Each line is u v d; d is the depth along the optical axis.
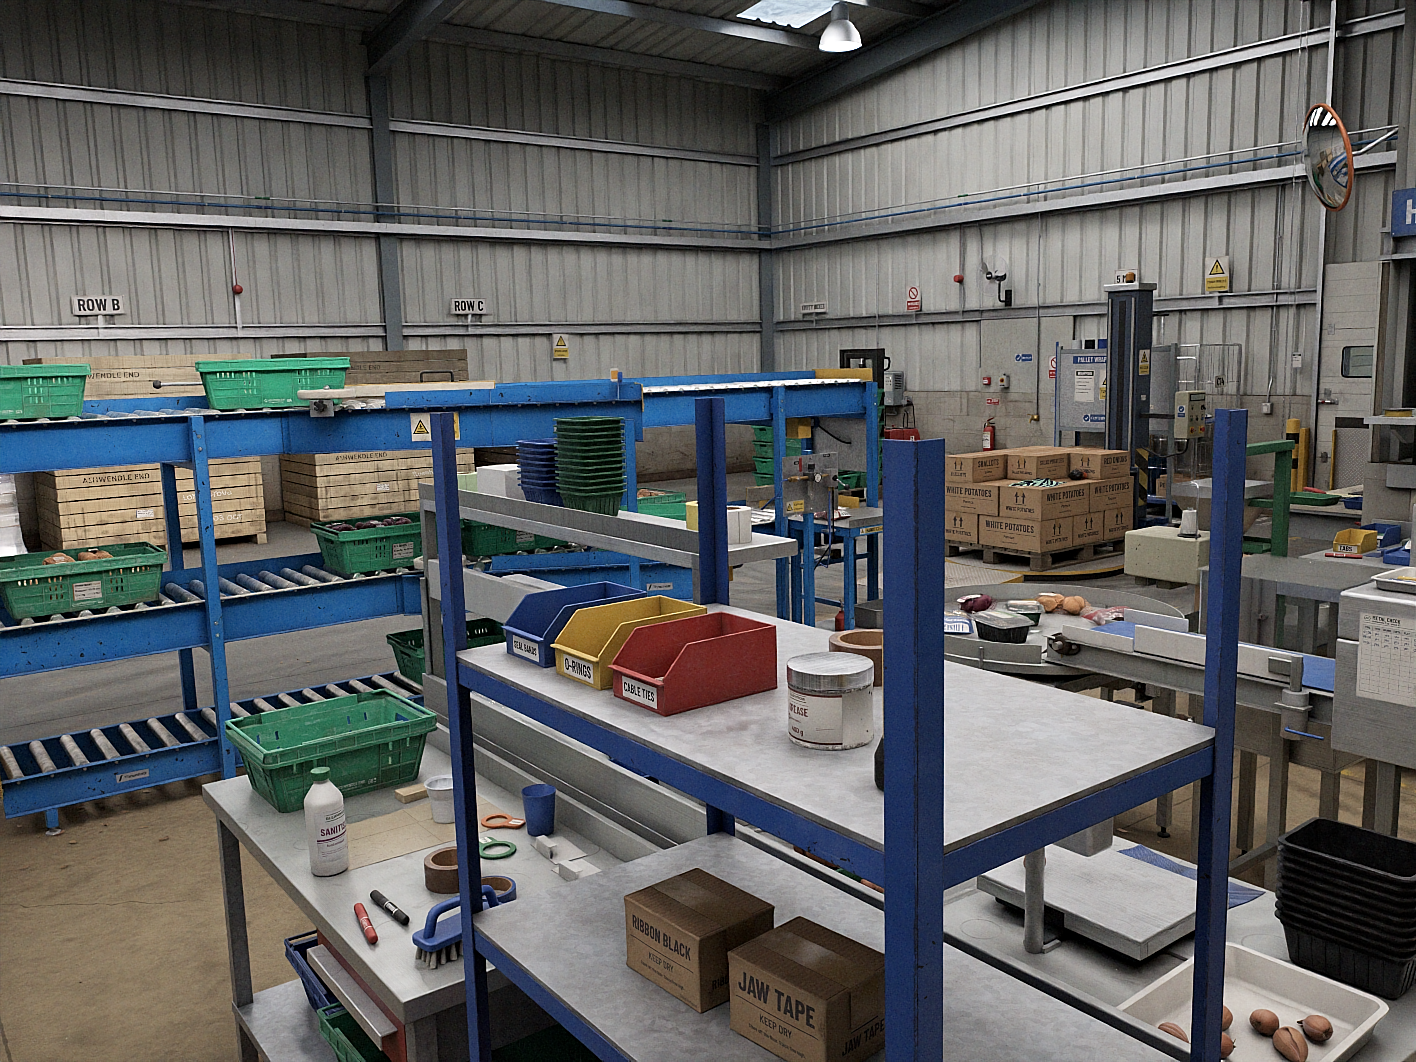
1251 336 11.807
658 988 1.501
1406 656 2.771
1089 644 3.590
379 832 2.422
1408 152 5.095
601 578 5.333
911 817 0.936
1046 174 13.522
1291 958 1.705
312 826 2.206
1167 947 1.750
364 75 13.576
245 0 12.150
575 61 15.157
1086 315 13.283
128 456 4.540
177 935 3.664
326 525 5.471
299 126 13.176
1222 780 1.222
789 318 17.347
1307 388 11.391
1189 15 11.935
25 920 3.792
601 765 2.377
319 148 13.334
